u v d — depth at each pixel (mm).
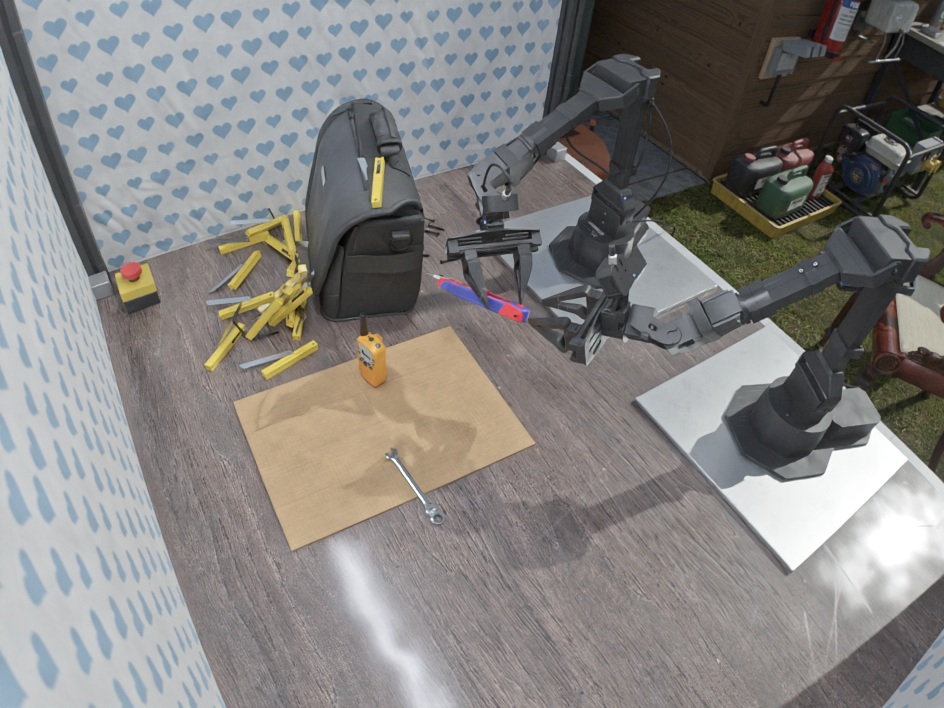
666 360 1170
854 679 775
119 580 501
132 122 1033
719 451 1022
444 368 1106
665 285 1302
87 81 936
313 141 1281
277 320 1131
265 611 795
